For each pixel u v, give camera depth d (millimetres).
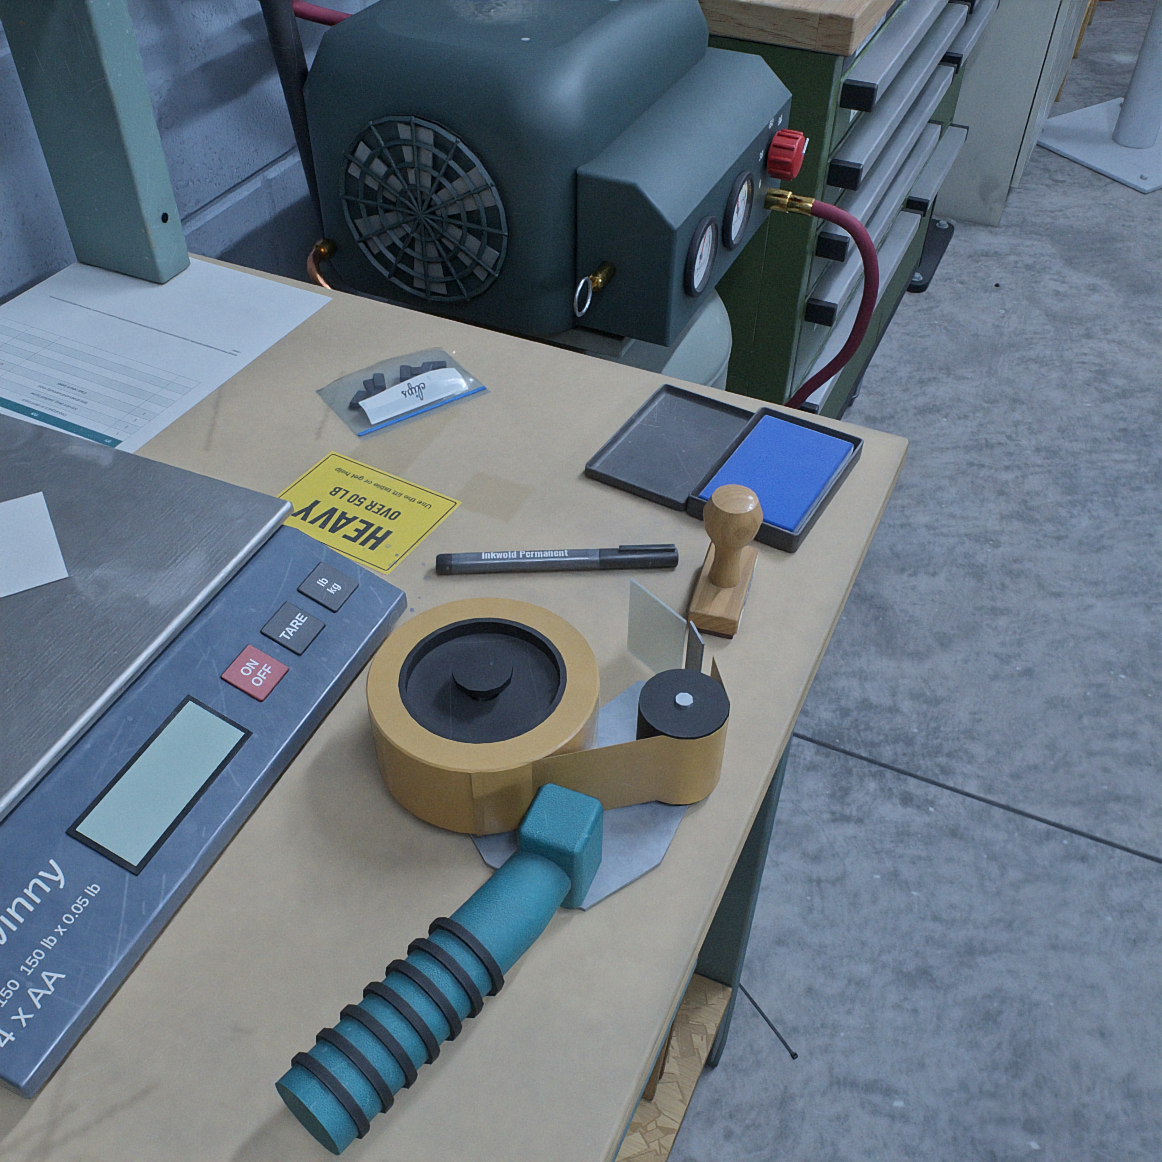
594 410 783
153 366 817
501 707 531
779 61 1188
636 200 875
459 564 657
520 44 893
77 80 799
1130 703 1726
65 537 598
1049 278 2648
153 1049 463
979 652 1799
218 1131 440
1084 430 2223
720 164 949
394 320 865
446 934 453
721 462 724
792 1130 1276
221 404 785
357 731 581
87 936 466
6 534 599
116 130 813
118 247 889
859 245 1083
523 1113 446
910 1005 1381
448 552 678
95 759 510
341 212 978
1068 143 3159
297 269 1249
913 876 1509
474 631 563
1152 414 2263
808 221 1284
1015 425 2234
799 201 1083
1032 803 1594
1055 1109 1294
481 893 469
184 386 799
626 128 937
